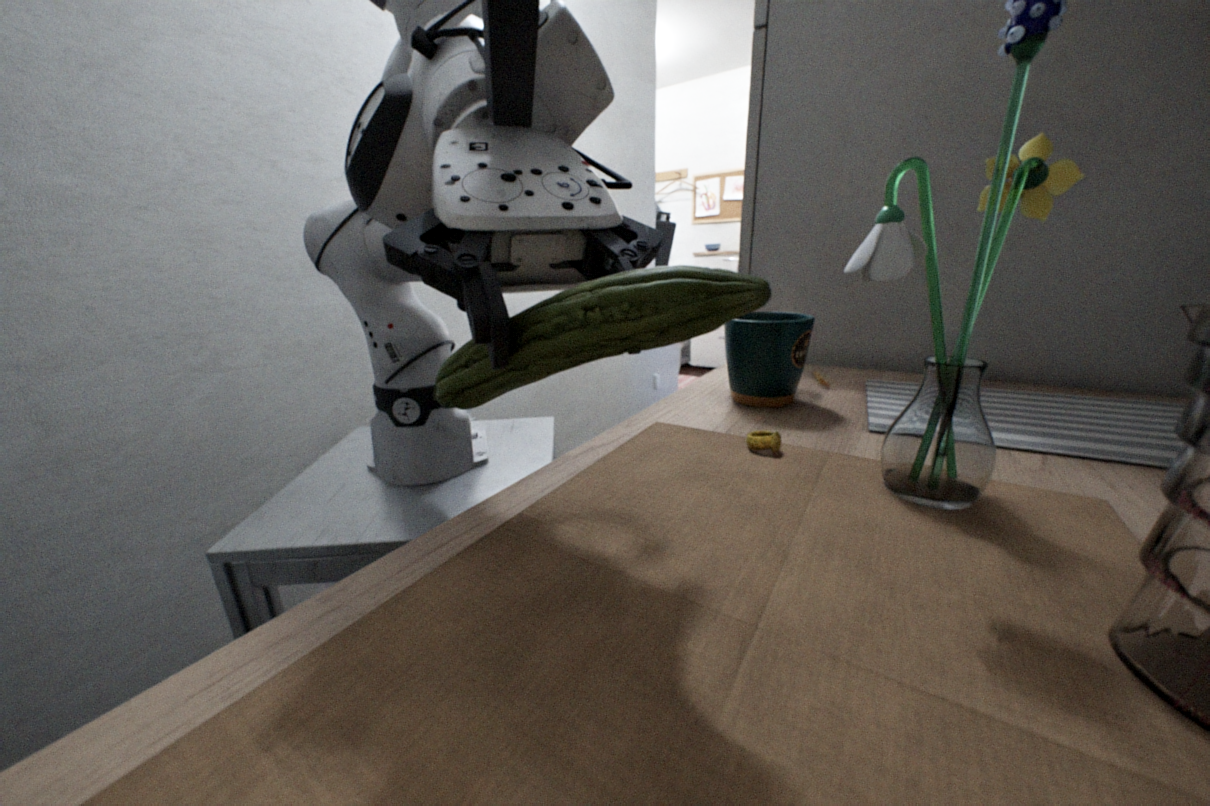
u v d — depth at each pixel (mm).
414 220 239
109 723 163
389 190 365
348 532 548
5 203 745
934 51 505
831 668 171
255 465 1095
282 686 171
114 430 889
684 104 4030
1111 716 150
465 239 223
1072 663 169
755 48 600
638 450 371
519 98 257
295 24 1029
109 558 910
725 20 2954
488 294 197
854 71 548
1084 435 367
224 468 1045
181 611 1019
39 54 750
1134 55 430
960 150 514
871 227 579
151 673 992
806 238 624
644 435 402
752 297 165
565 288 274
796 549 240
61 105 777
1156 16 418
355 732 153
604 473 333
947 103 510
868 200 574
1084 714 151
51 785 144
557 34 275
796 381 466
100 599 908
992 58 482
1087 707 153
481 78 282
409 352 618
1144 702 154
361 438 850
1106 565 220
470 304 203
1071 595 202
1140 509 271
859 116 557
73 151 795
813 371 605
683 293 171
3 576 802
